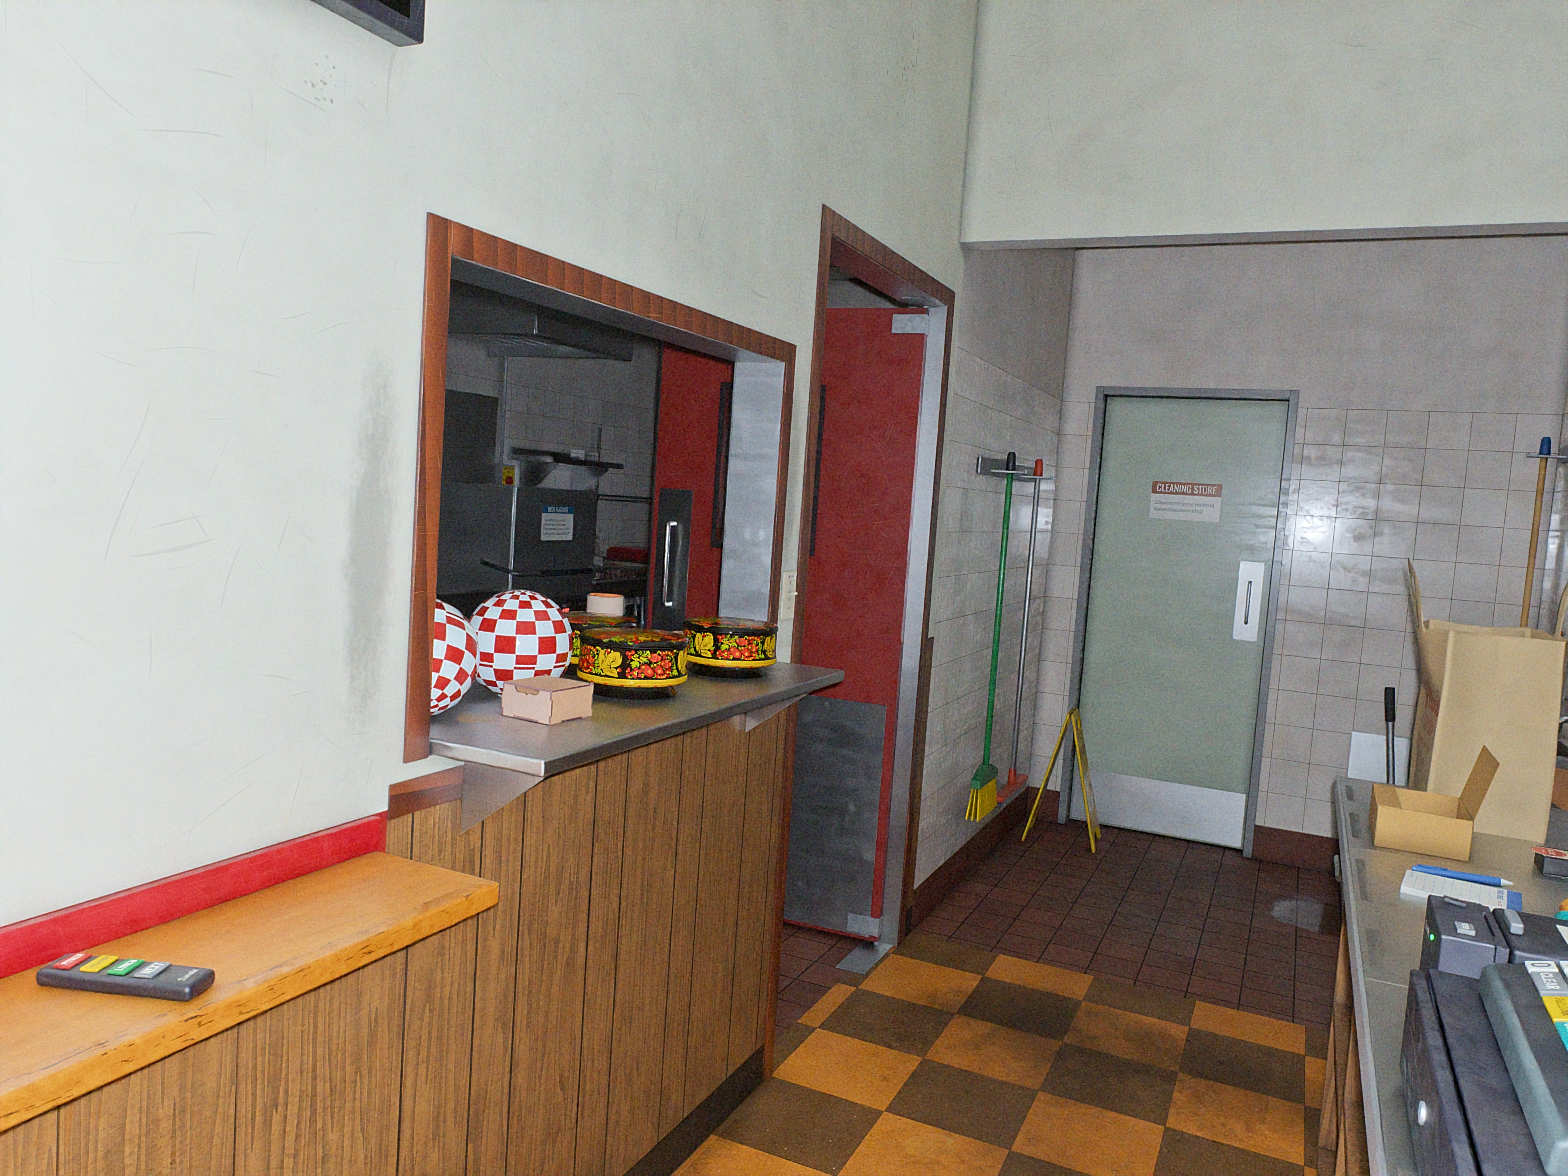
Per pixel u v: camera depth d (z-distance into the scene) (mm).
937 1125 2673
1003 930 3943
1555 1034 882
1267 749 4963
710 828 2428
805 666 2520
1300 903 4443
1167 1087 2927
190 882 1255
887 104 2953
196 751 1266
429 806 1616
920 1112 2725
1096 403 5209
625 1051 2191
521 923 1847
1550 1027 894
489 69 1588
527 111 1670
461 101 1544
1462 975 1136
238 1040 1338
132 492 1168
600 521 7341
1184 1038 3211
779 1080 2829
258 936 1214
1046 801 5387
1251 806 4997
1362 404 4751
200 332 1221
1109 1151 2613
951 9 3339
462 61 1539
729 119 2213
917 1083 2861
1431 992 1086
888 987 3415
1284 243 4852
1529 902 1674
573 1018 2014
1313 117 3183
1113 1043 3151
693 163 2107
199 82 1192
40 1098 912
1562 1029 877
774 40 2351
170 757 1237
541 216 1722
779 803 2750
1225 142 3283
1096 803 5365
